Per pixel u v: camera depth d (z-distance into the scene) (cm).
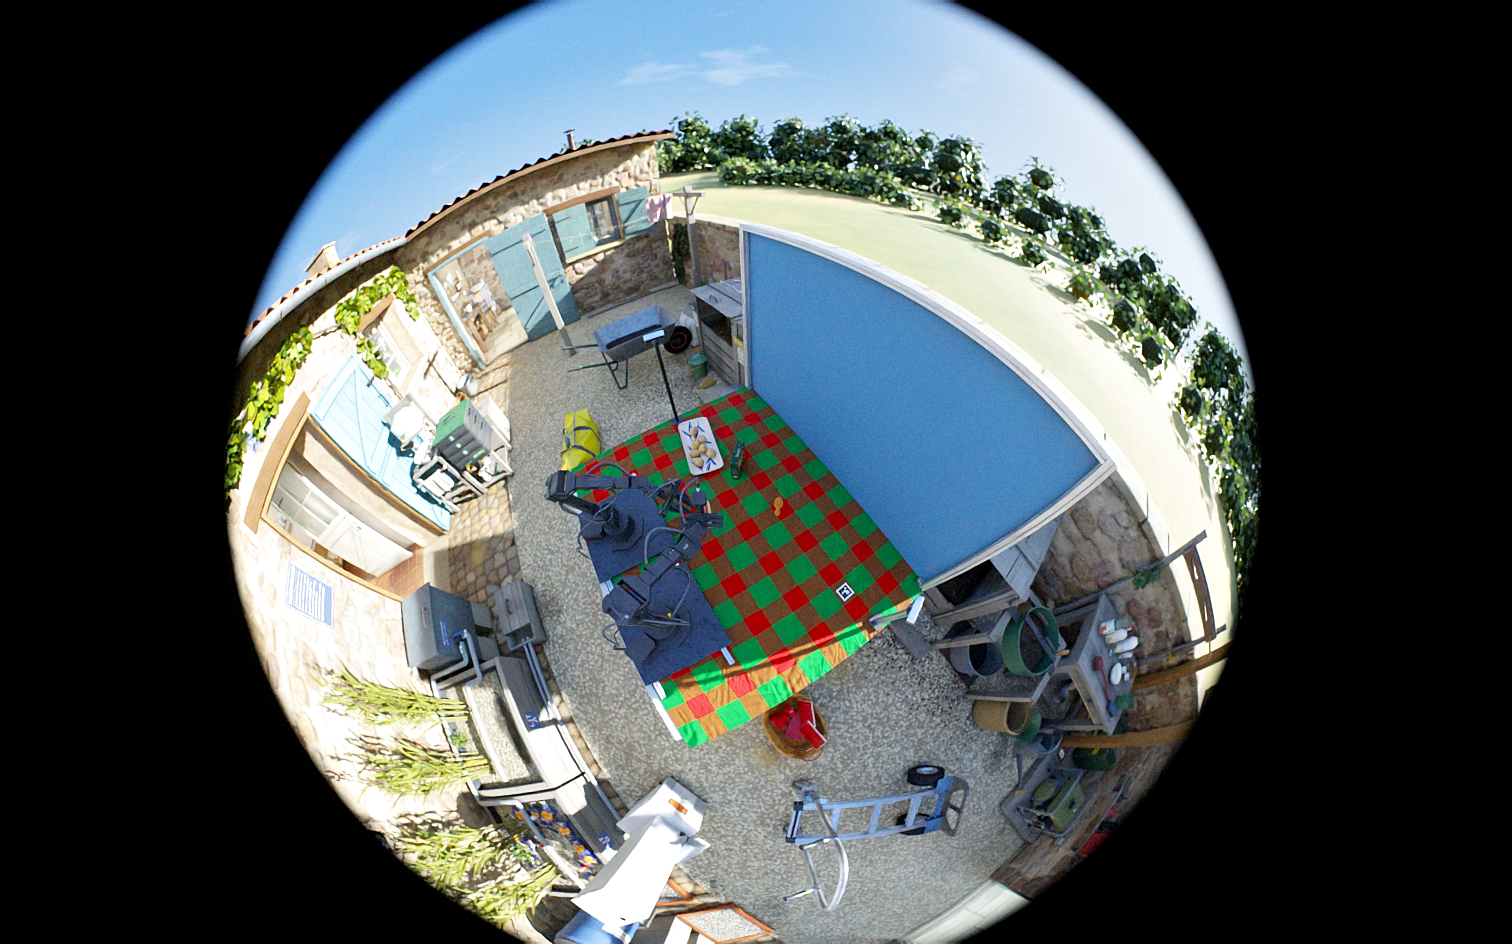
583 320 427.7
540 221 268.0
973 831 59.9
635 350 285.0
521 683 128.0
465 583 188.9
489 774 76.7
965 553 82.0
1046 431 44.0
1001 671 139.4
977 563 74.7
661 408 291.9
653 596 110.1
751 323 139.7
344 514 107.7
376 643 71.0
